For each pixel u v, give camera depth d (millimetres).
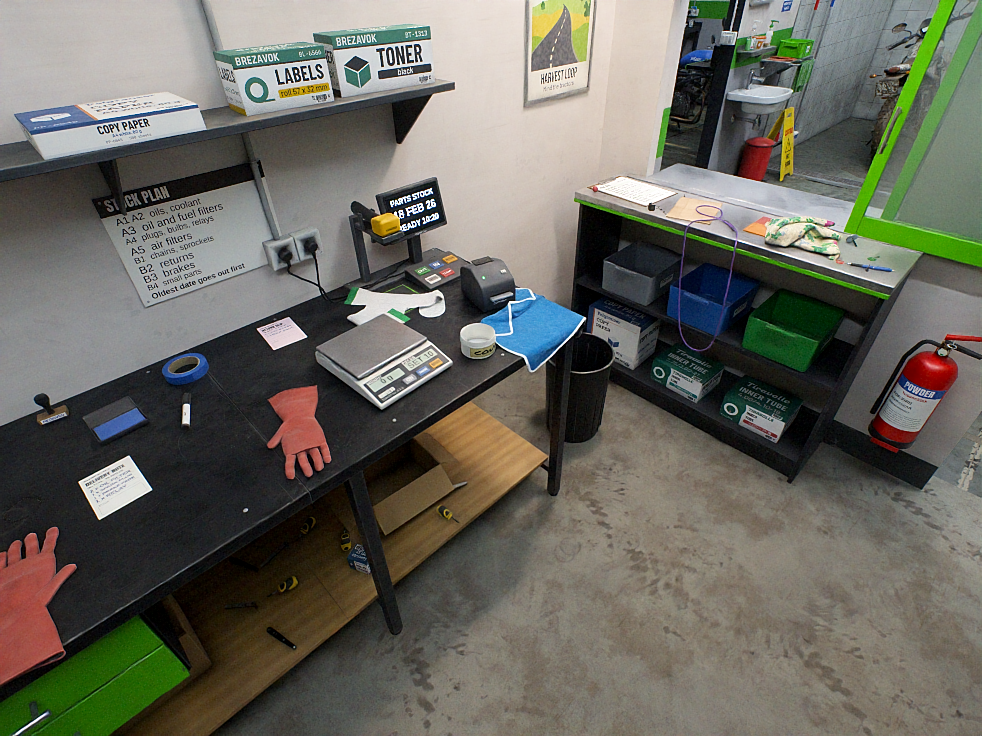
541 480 2238
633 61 2238
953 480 2186
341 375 1385
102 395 1393
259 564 1770
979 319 1768
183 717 1413
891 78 4840
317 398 1348
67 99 1139
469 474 2059
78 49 1117
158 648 1060
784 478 2216
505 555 1960
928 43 1522
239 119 1207
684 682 1603
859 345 1753
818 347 1901
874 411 2026
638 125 2350
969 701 1544
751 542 1979
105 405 1360
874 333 1886
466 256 2217
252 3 1298
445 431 2251
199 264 1472
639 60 2218
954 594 1801
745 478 2221
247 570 1753
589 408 2265
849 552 1936
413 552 1792
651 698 1571
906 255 1744
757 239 1868
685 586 1847
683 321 2241
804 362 1931
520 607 1801
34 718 891
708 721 1520
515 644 1704
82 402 1372
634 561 1928
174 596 1687
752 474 2237
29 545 1015
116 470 1180
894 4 6225
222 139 1382
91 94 1162
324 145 1581
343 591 1686
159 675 1090
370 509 1345
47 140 970
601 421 2515
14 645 864
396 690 1604
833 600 1794
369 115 1640
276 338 1585
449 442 2199
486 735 1506
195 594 1690
